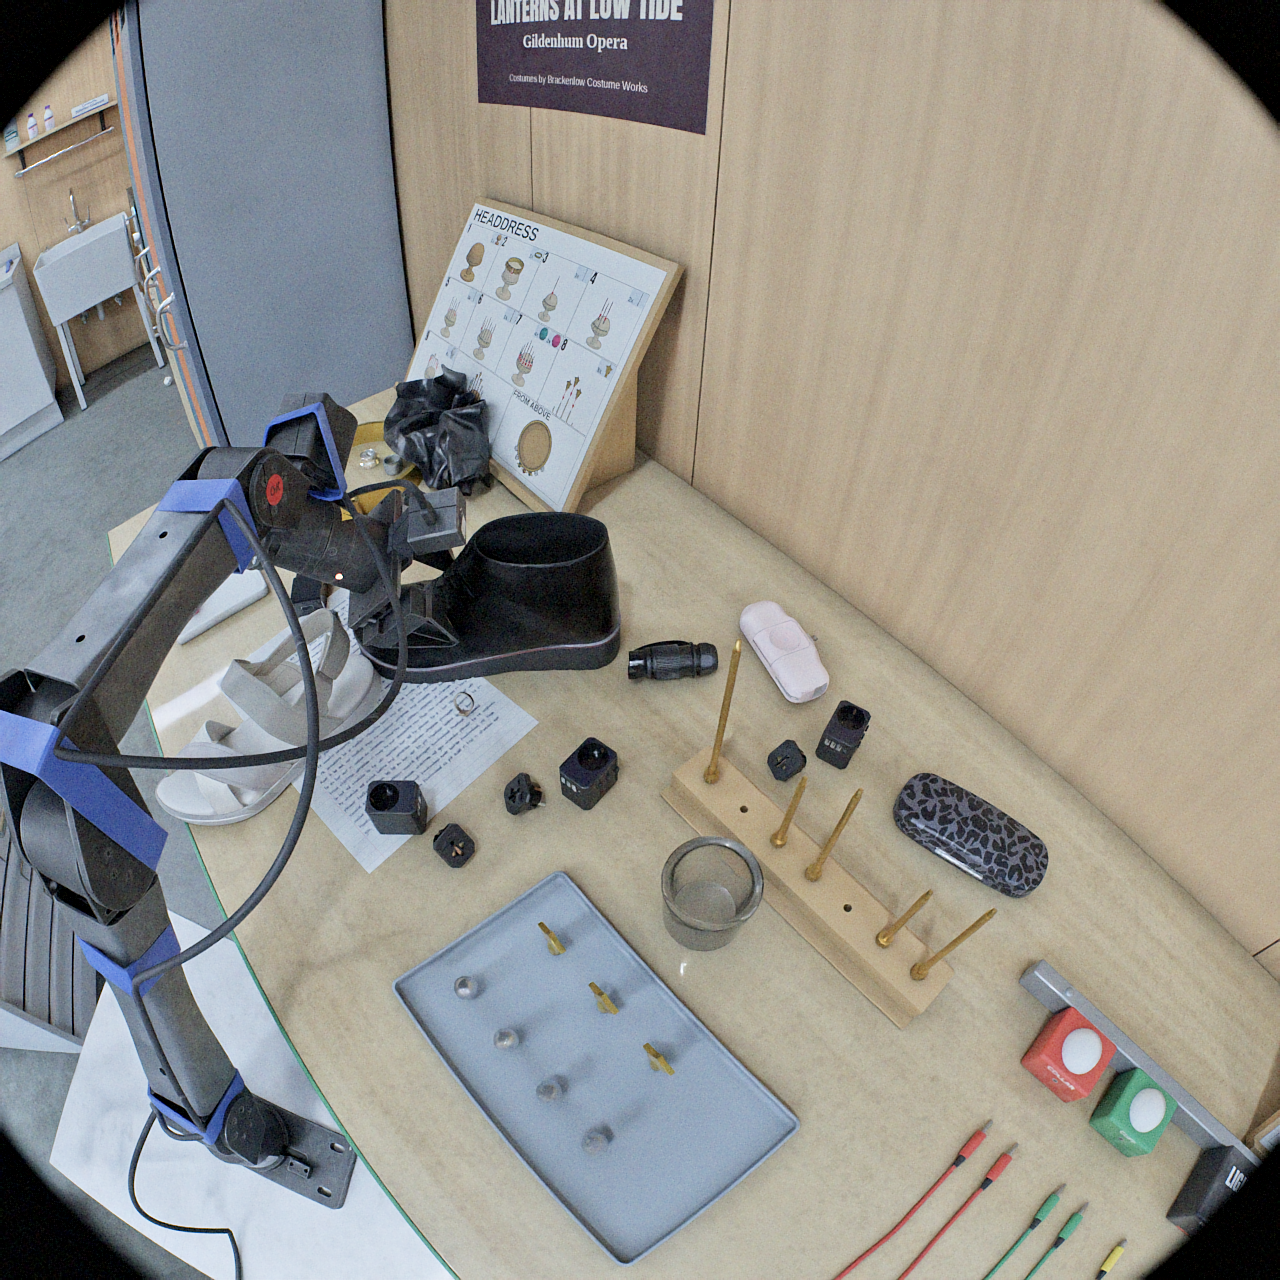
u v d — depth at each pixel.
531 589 0.613
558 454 0.828
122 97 0.887
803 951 0.527
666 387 0.846
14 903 0.953
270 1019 0.540
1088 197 0.361
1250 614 0.401
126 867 0.298
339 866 0.556
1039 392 0.481
